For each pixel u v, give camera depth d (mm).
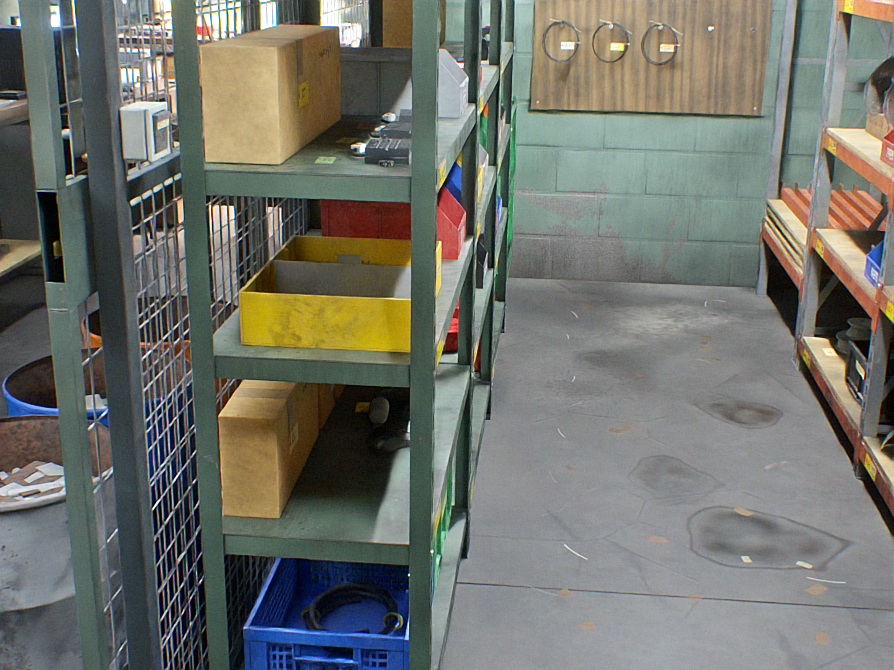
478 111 2577
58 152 1505
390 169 1802
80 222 1585
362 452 2294
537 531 3048
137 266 5473
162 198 1910
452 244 2457
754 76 4997
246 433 1975
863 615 2687
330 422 2436
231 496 2015
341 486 2148
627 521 3110
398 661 2065
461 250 2543
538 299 5069
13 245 4773
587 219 5277
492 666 2471
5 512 1892
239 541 1972
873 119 3806
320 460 2255
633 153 5166
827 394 3774
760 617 2672
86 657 1733
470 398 2777
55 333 1573
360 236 2470
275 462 1988
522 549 2955
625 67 5035
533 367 4244
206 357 1868
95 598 1701
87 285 1619
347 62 2349
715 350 4460
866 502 3243
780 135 4953
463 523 2828
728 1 4911
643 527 3080
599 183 5221
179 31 1709
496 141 3517
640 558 2922
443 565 2634
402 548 1947
